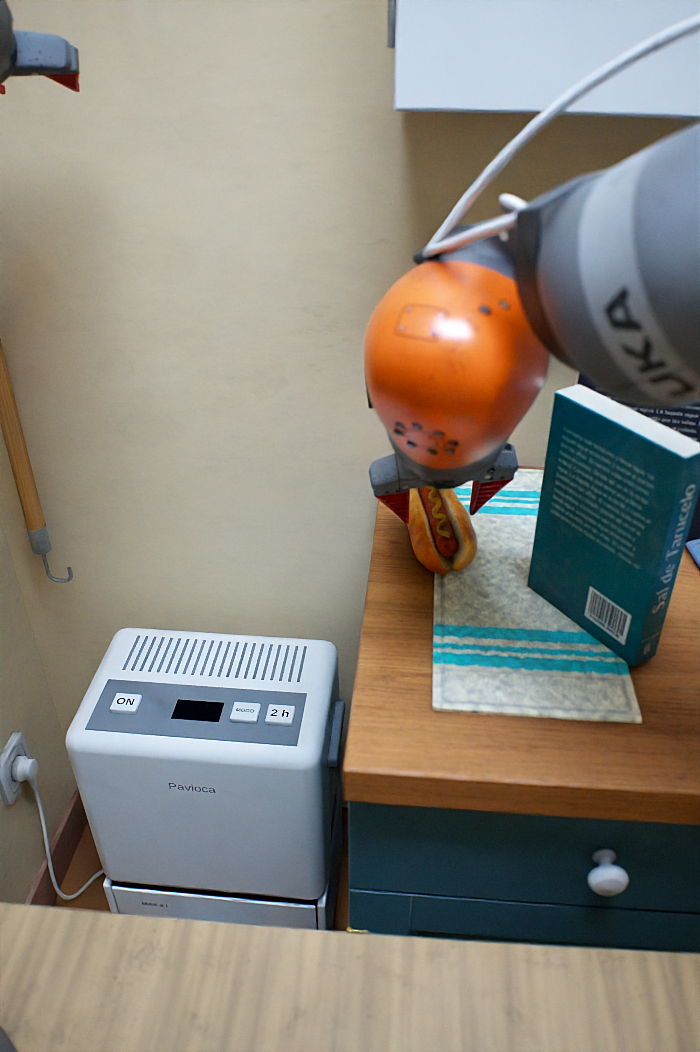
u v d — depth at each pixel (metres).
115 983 0.532
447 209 0.890
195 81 0.842
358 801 0.664
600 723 0.682
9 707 1.236
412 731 0.676
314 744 1.020
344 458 1.074
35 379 1.053
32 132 0.884
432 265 0.566
